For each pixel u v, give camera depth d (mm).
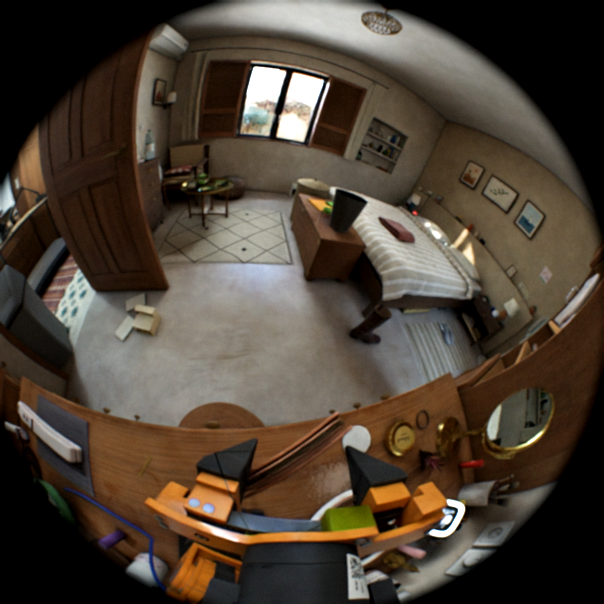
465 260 1661
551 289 604
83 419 130
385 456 238
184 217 1789
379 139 2079
